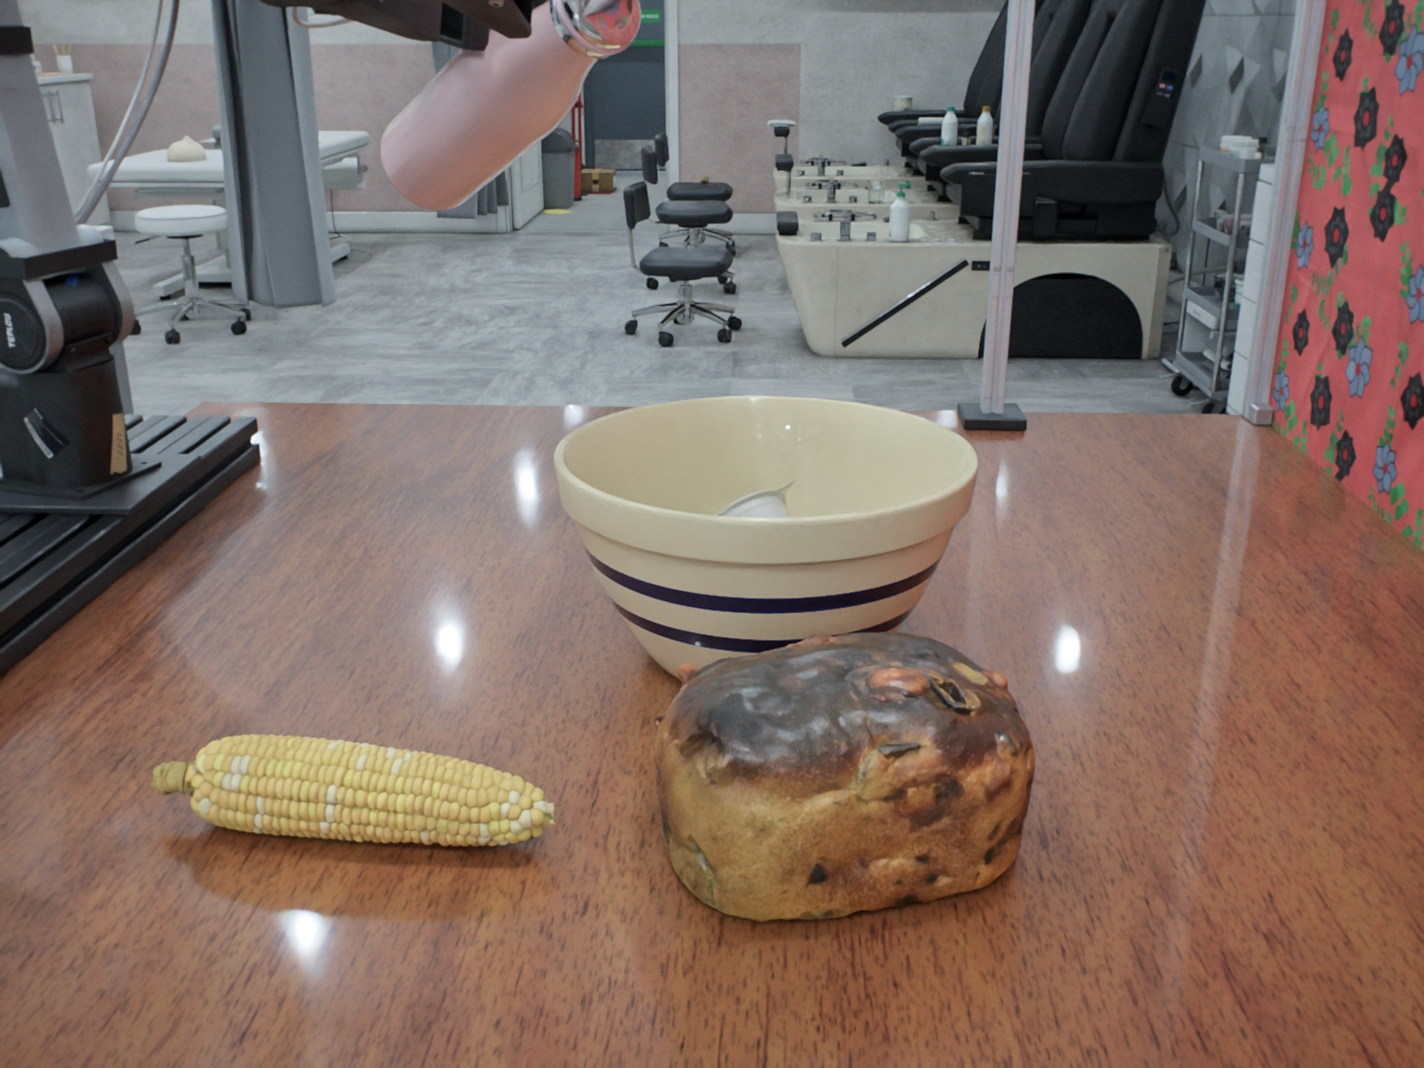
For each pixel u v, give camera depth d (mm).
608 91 11024
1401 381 1064
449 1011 550
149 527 1027
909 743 585
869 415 911
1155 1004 553
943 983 565
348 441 1293
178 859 649
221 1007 552
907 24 7567
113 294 1016
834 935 595
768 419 935
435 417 1370
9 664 836
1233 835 667
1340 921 604
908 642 655
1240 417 1367
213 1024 543
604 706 793
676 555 724
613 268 6908
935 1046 531
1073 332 5022
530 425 1343
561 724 773
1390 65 1093
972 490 785
